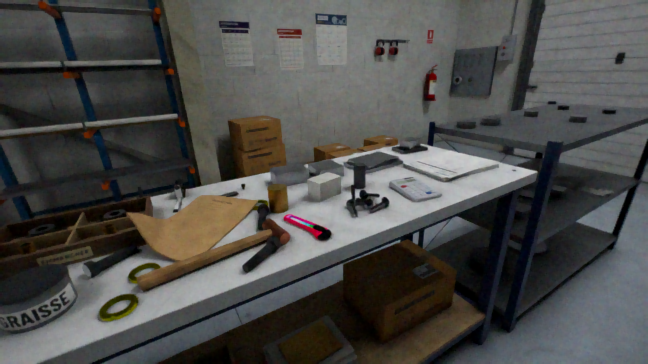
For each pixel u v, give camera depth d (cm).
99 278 58.5
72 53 219.1
